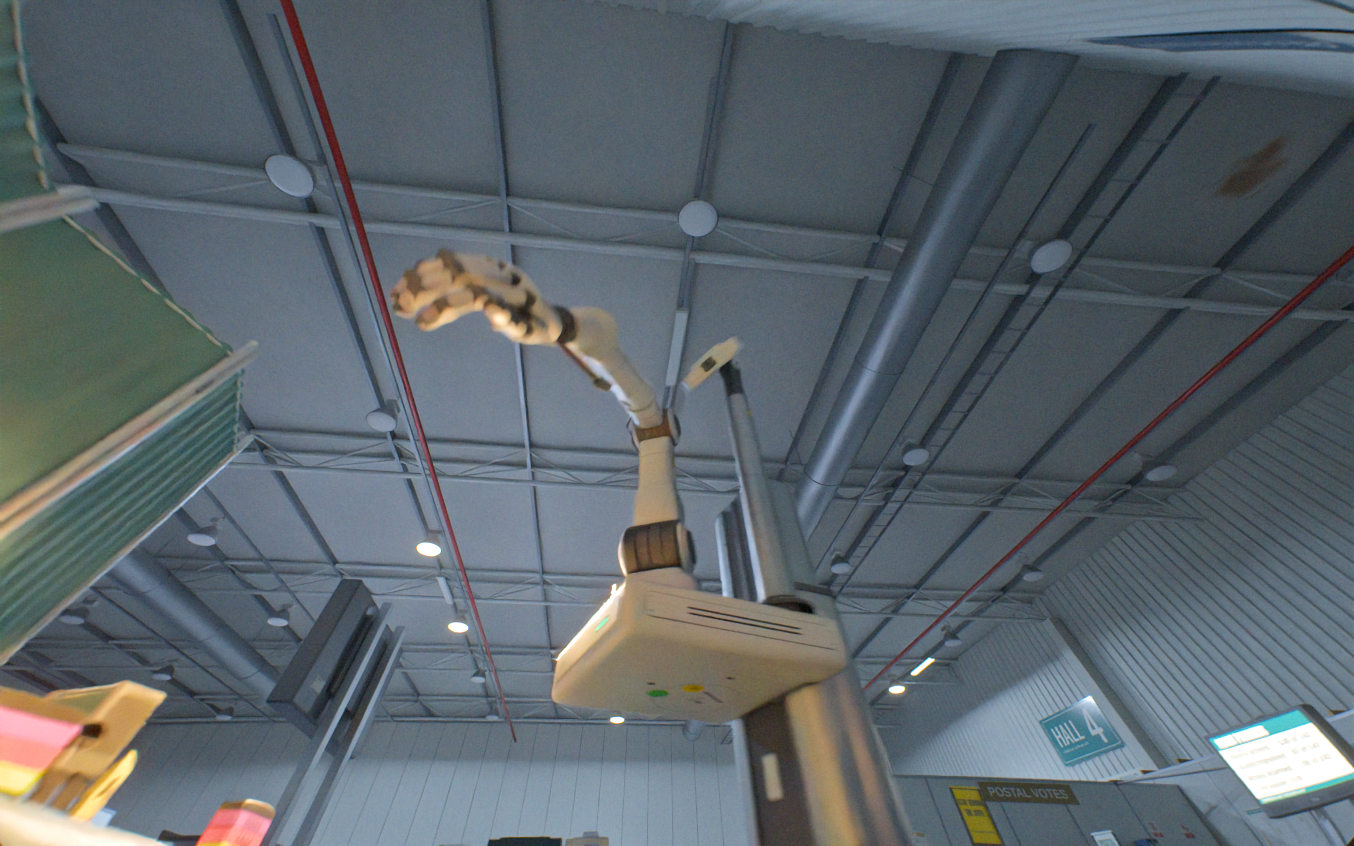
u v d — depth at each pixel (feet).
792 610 2.226
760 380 33.695
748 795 2.289
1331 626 33.478
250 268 27.640
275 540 45.573
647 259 27.705
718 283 28.776
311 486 40.452
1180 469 40.770
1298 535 35.307
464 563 48.721
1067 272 24.897
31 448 2.690
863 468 39.473
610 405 34.992
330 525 44.140
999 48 17.477
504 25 20.629
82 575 3.328
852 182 25.059
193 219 25.820
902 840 1.864
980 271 28.487
